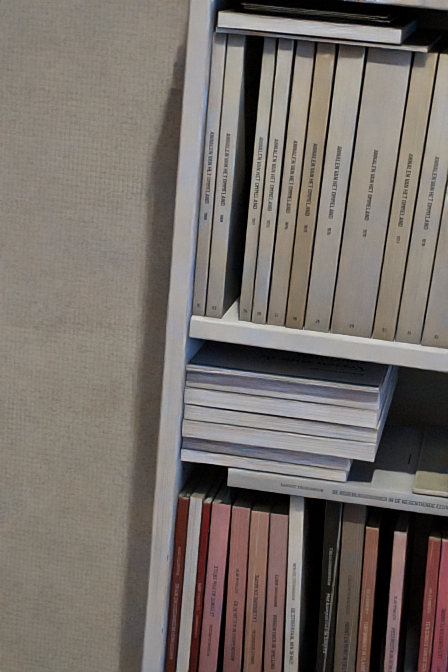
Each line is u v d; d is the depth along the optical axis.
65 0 1.460
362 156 1.151
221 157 1.174
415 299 1.174
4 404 1.594
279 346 1.197
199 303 1.211
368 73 1.133
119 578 1.623
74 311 1.548
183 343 1.210
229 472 1.239
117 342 1.547
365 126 1.145
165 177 1.488
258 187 1.176
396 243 1.164
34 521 1.626
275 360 1.256
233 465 1.240
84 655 1.659
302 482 1.227
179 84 1.459
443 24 1.362
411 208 1.154
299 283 1.188
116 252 1.520
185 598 1.287
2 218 1.536
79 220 1.519
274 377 1.209
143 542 1.605
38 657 1.672
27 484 1.615
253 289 1.201
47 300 1.551
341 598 1.259
